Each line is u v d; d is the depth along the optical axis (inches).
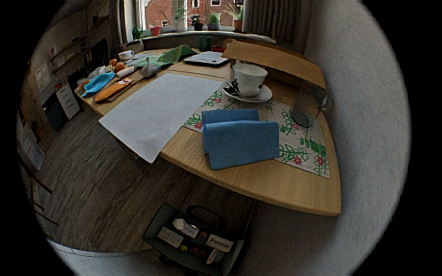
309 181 5.57
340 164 6.43
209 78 13.94
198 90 11.71
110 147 40.48
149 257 11.58
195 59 17.94
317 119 9.62
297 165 6.32
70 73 46.94
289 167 6.31
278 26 19.27
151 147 7.07
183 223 22.72
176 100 10.45
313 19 12.97
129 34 39.71
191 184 33.82
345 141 6.49
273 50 12.30
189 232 19.78
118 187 30.13
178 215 27.22
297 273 3.33
